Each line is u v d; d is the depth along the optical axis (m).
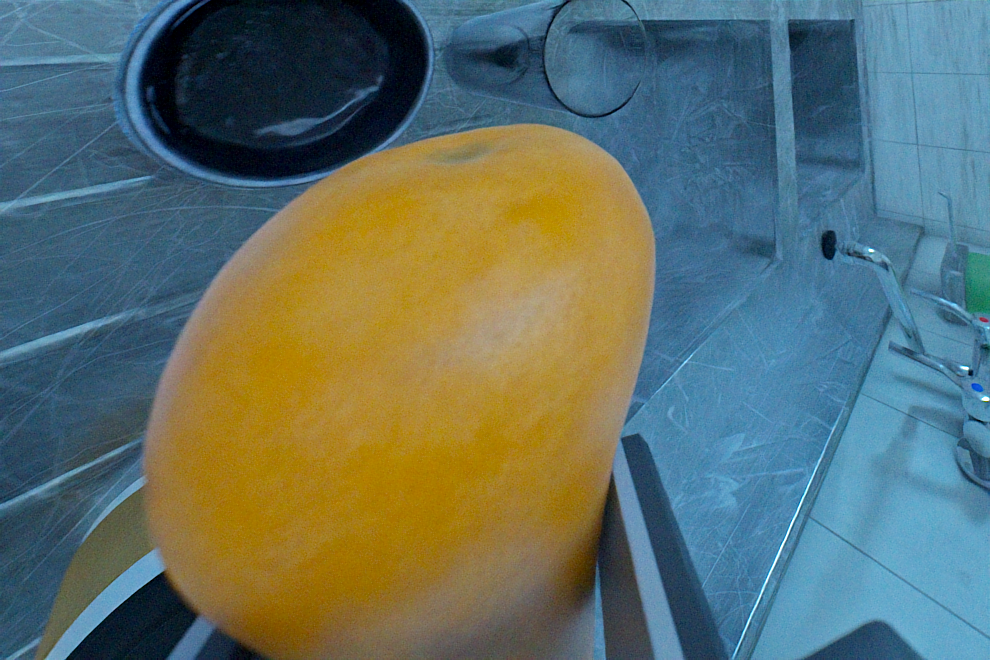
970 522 0.482
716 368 0.578
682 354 0.543
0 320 0.184
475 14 0.356
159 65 0.205
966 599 0.418
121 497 0.199
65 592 0.168
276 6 0.246
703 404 0.551
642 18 0.517
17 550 0.183
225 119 0.227
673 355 0.542
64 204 0.197
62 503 0.192
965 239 1.087
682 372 0.524
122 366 0.207
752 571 0.428
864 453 0.565
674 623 0.054
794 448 0.551
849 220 1.043
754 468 0.528
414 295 0.051
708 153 0.855
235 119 0.230
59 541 0.191
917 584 0.431
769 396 0.631
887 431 0.594
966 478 0.528
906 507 0.499
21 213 0.189
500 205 0.062
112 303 0.206
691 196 0.875
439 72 0.331
